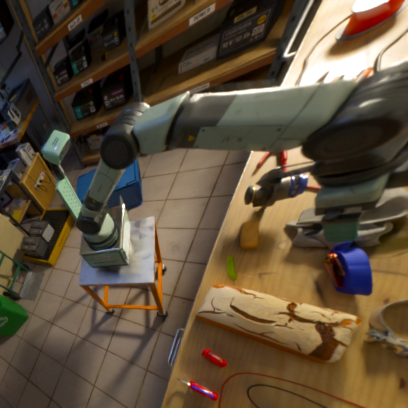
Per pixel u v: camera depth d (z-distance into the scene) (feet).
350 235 1.329
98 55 5.859
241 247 2.224
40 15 5.372
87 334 5.846
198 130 1.254
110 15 5.880
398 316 1.670
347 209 1.876
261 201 2.161
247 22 4.475
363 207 1.207
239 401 1.873
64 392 5.601
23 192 7.864
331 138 1.031
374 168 1.097
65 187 2.872
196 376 2.072
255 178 2.470
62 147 2.204
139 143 1.490
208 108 1.216
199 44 5.240
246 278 2.153
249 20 4.450
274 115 1.080
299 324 1.679
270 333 1.754
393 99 0.926
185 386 2.089
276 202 2.277
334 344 1.592
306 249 2.021
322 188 1.252
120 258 3.134
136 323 5.229
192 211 5.533
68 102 8.229
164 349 4.693
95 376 5.302
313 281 1.920
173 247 5.437
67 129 7.467
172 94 5.435
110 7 5.771
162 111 1.343
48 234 7.536
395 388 1.575
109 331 5.527
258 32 4.517
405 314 1.662
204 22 5.416
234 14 4.507
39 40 5.769
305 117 1.034
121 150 1.564
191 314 2.280
